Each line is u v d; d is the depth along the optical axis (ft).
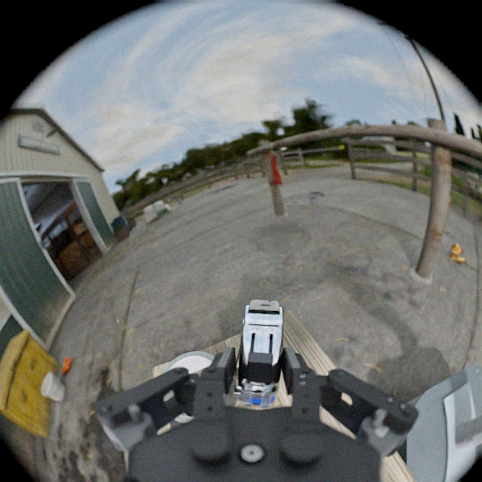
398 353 1.902
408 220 4.849
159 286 5.634
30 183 3.731
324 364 0.627
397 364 1.781
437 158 1.117
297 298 3.579
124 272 8.184
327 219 6.371
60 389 2.266
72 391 2.497
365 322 2.602
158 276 6.298
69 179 9.407
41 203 9.131
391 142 7.055
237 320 3.552
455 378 0.593
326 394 0.243
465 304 1.598
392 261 3.500
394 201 6.727
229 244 6.689
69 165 9.099
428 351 1.607
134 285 6.382
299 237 5.685
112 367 3.148
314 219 6.644
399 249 3.749
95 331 4.549
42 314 4.584
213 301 4.237
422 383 1.314
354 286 3.335
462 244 2.707
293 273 4.266
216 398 0.188
